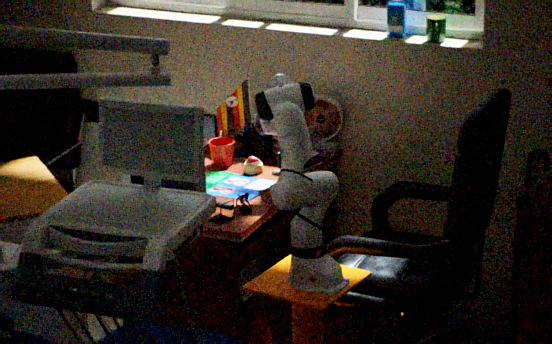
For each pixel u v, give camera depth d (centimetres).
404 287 538.4
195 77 626.4
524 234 541.7
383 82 591.6
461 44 576.0
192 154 472.5
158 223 455.9
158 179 480.9
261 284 515.3
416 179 601.7
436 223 605.5
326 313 626.5
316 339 522.8
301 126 500.5
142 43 456.9
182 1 633.3
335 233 621.6
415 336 616.0
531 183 581.7
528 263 545.4
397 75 587.9
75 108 647.9
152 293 439.4
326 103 597.0
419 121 591.5
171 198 475.4
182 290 466.2
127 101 475.7
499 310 608.6
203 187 552.2
